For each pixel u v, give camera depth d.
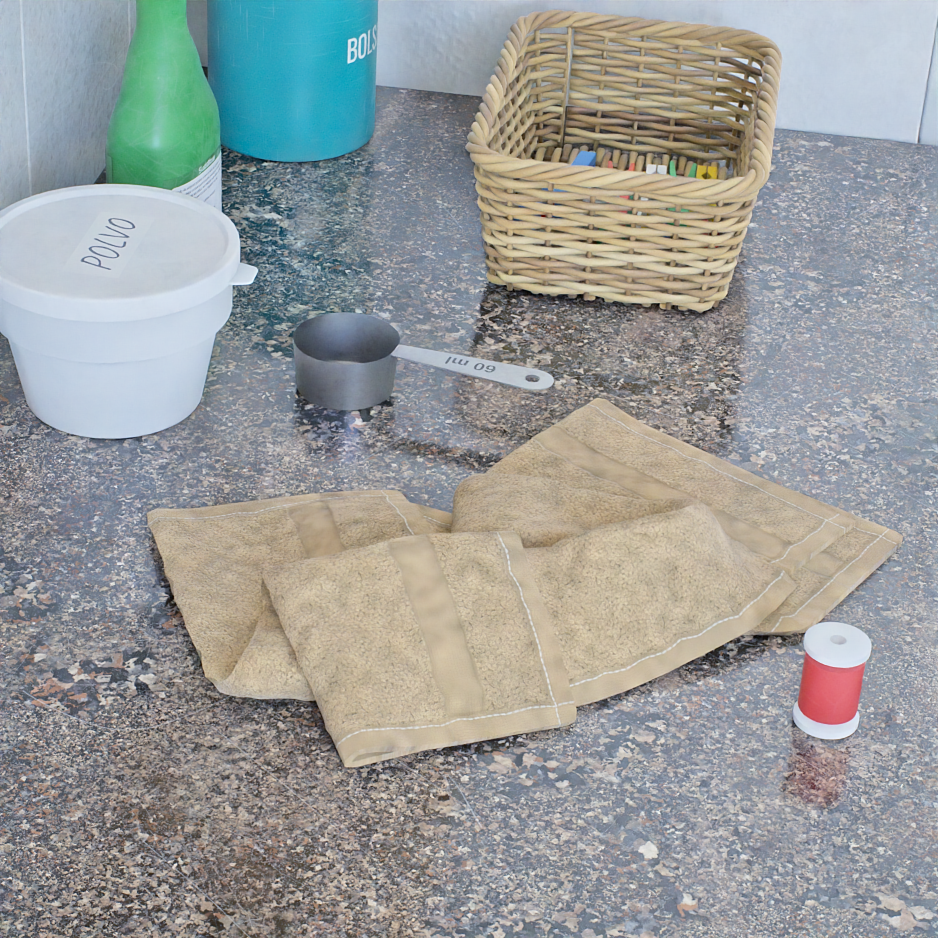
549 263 1.310
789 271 1.373
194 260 1.160
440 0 1.546
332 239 1.379
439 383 1.242
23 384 1.186
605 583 1.035
